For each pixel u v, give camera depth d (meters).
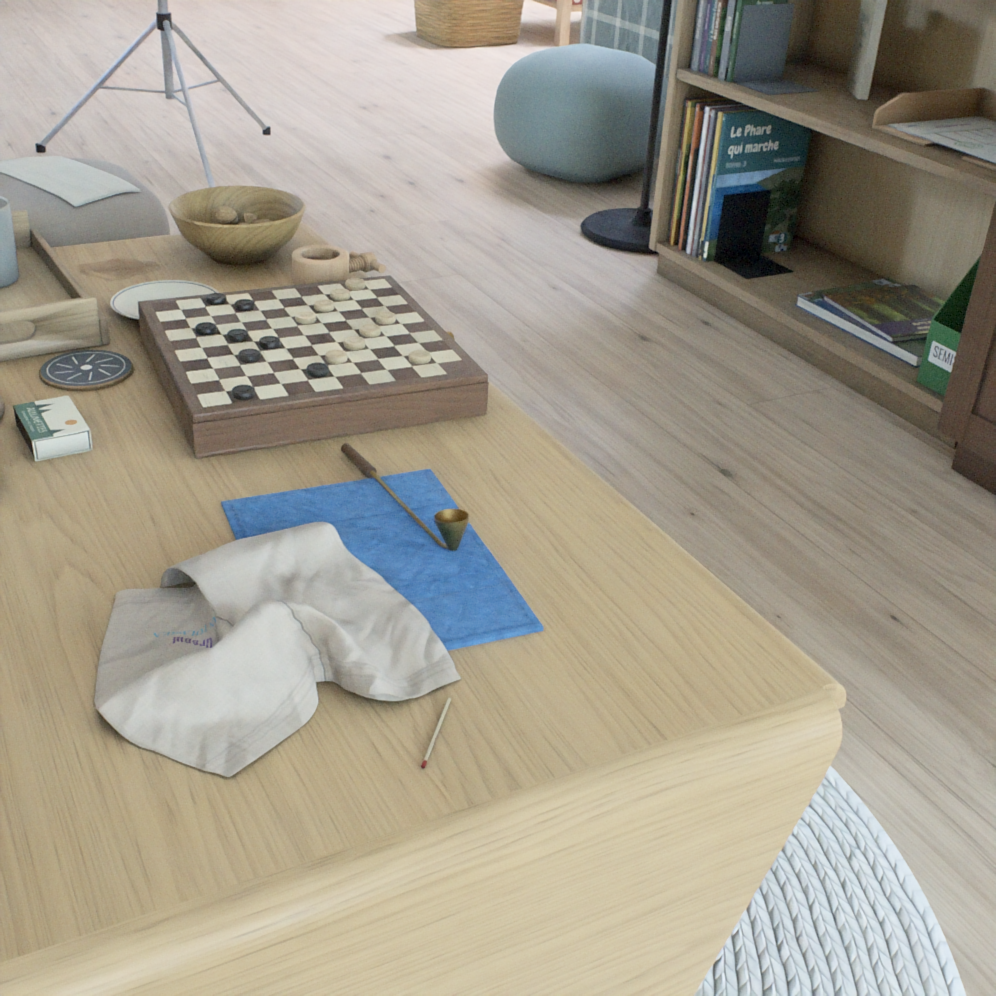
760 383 2.223
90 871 0.719
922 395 2.048
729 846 0.884
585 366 2.251
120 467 1.131
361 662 0.851
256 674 0.838
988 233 1.765
